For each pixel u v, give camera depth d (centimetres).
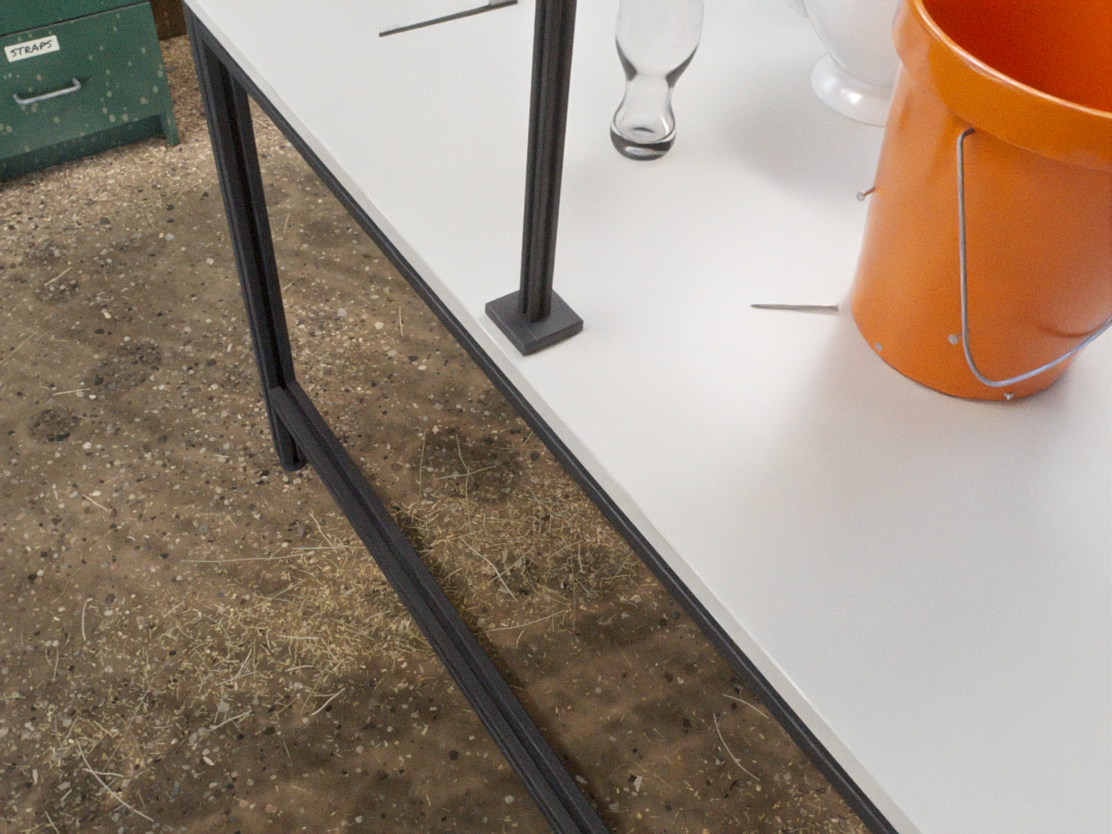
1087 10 80.5
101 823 146.4
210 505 182.6
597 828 128.3
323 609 170.8
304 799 150.4
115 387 198.6
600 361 84.5
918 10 68.4
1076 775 64.2
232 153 138.2
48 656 162.1
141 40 224.7
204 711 158.0
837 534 74.9
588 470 79.9
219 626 167.5
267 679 162.1
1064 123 62.4
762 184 101.7
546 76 68.8
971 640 69.9
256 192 144.4
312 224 233.6
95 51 220.5
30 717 155.6
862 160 105.5
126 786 150.0
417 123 104.4
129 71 227.6
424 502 186.1
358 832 147.9
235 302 215.7
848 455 79.8
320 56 111.1
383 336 212.3
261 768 152.9
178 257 223.4
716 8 123.8
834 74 111.4
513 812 151.3
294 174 244.8
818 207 99.9
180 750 153.9
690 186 100.7
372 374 205.3
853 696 66.7
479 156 101.5
